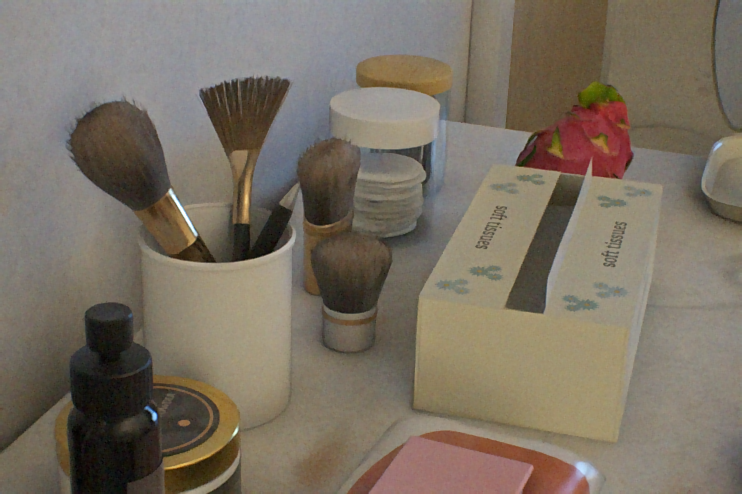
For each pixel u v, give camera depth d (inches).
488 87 63.06
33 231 29.74
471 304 29.16
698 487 28.06
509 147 46.31
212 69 37.02
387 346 33.16
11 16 27.61
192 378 28.82
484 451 25.54
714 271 37.71
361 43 48.35
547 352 29.11
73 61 30.16
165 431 25.67
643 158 45.74
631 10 101.45
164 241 29.03
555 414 29.63
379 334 33.72
